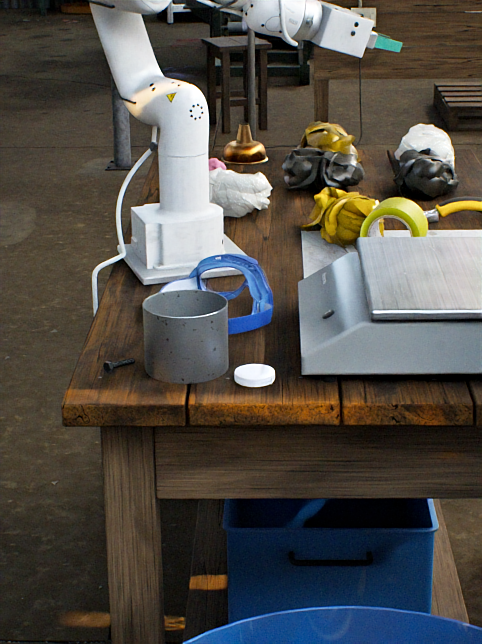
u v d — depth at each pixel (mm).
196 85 8185
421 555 2047
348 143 2762
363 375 1723
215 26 8337
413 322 1664
